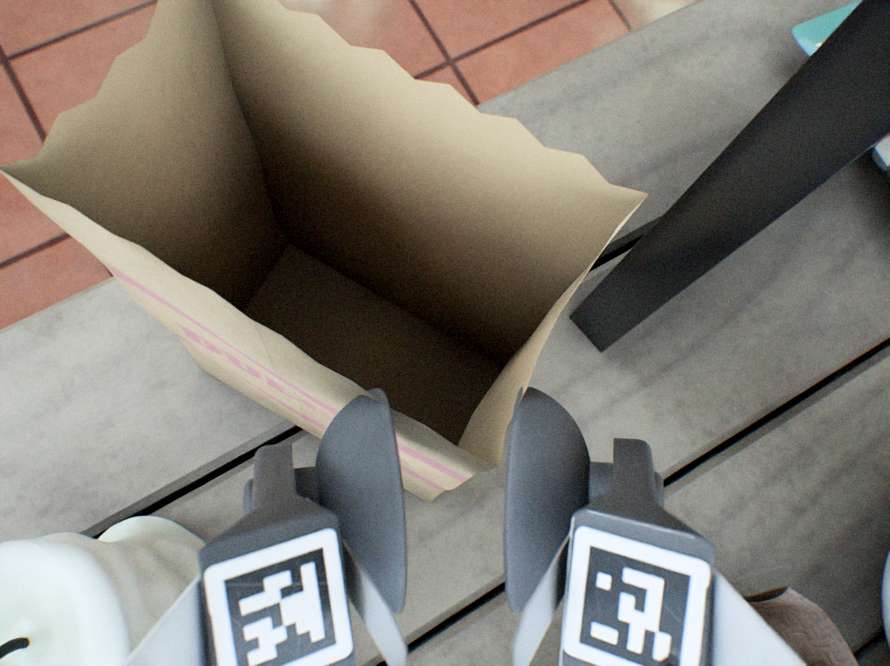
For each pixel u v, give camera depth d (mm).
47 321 279
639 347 302
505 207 172
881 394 308
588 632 104
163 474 270
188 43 158
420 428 134
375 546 118
